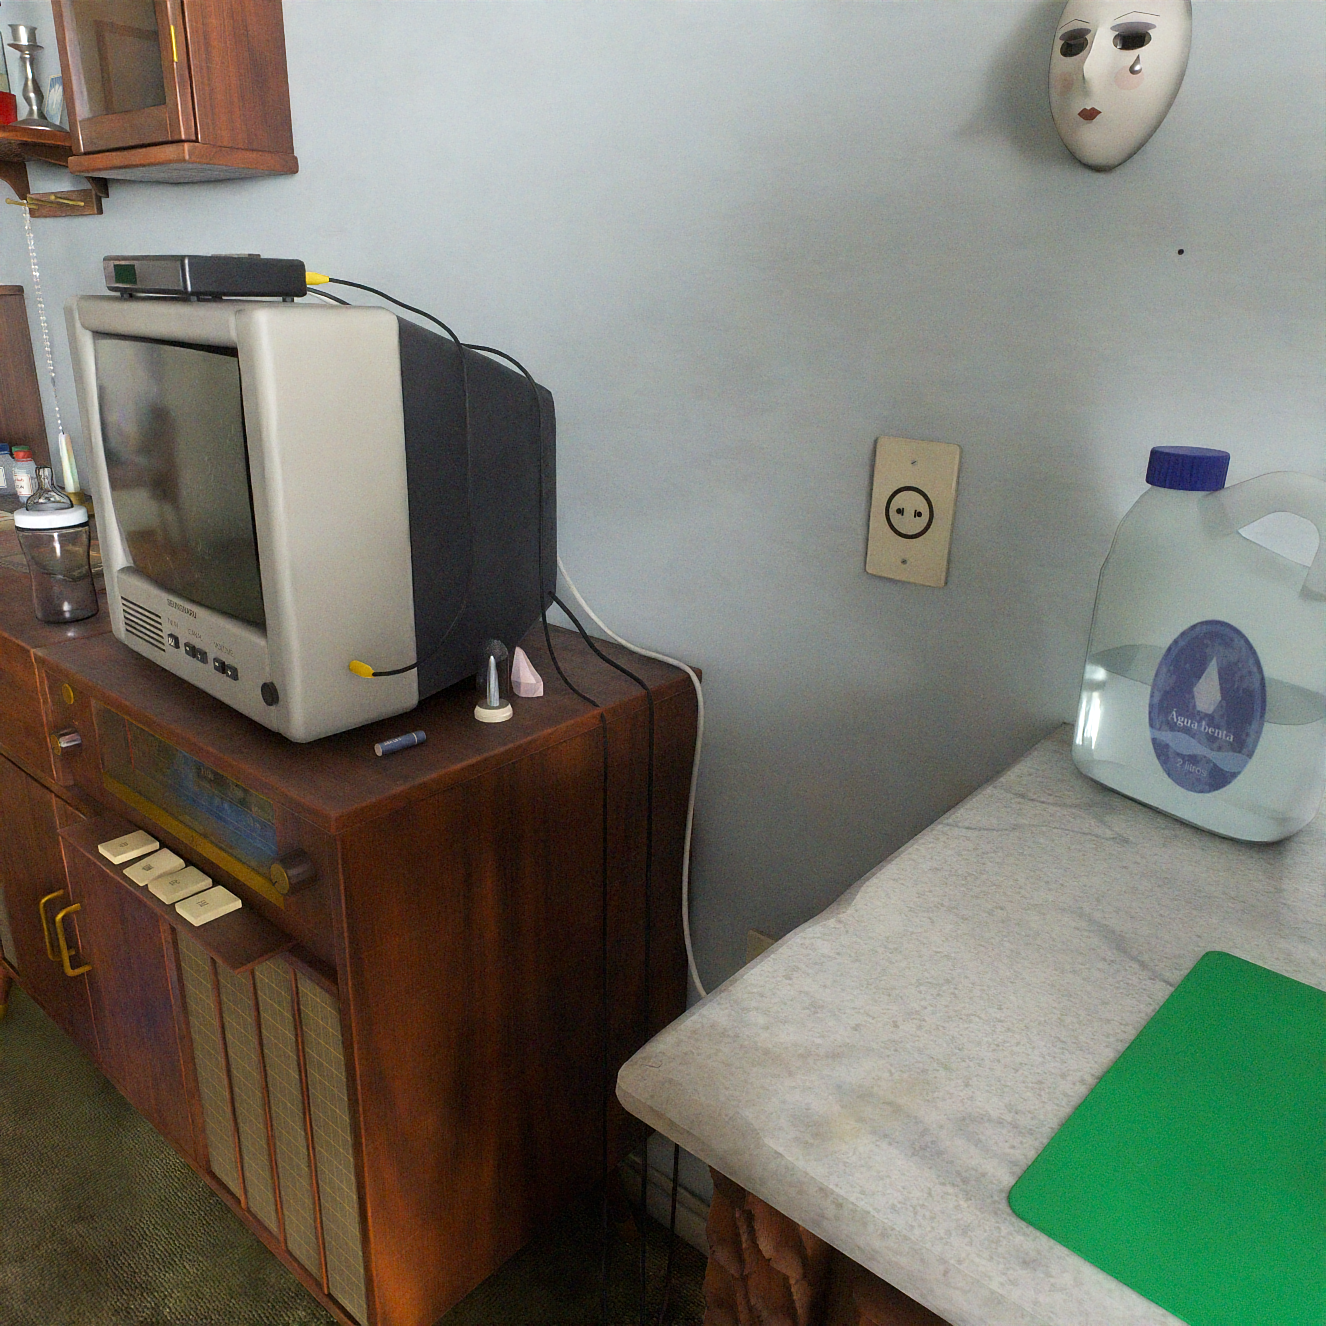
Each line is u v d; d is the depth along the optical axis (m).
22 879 1.314
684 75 0.940
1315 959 0.538
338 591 0.825
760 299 0.944
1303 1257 0.367
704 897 1.171
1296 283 0.683
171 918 0.906
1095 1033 0.480
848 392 0.909
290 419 0.762
